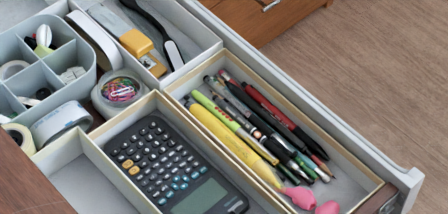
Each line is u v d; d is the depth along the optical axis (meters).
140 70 0.855
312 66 1.736
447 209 1.514
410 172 0.752
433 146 1.605
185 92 0.874
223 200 0.778
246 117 0.839
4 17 0.952
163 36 0.918
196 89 0.883
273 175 0.791
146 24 0.939
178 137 0.826
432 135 1.622
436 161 1.582
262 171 0.789
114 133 0.835
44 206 0.660
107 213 0.785
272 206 0.767
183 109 0.822
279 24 1.728
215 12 1.511
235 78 0.893
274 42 1.780
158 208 0.774
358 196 0.798
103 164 0.791
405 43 1.779
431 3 1.857
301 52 1.763
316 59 1.749
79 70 0.876
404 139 1.615
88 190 0.801
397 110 1.662
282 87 0.828
